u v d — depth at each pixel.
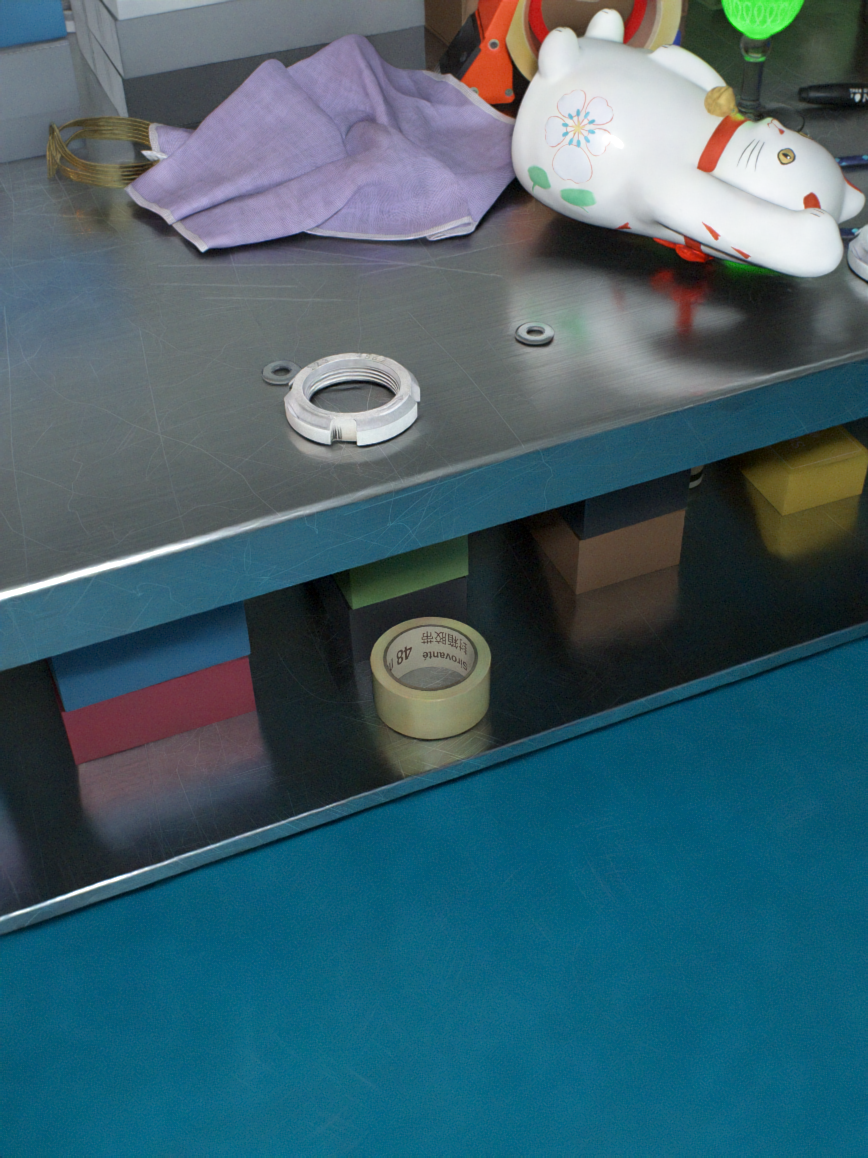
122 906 1.379
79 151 0.852
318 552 0.605
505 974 1.312
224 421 0.637
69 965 1.330
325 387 0.656
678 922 1.349
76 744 1.207
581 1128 1.198
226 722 1.255
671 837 1.425
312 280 0.730
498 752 1.228
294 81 0.814
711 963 1.315
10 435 0.633
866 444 1.540
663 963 1.316
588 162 0.693
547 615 1.349
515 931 1.346
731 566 1.395
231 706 1.250
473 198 0.774
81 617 0.575
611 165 0.691
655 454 0.651
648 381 0.653
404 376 0.639
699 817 1.443
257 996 1.301
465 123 0.860
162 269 0.742
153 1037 1.272
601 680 1.283
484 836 1.432
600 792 1.471
